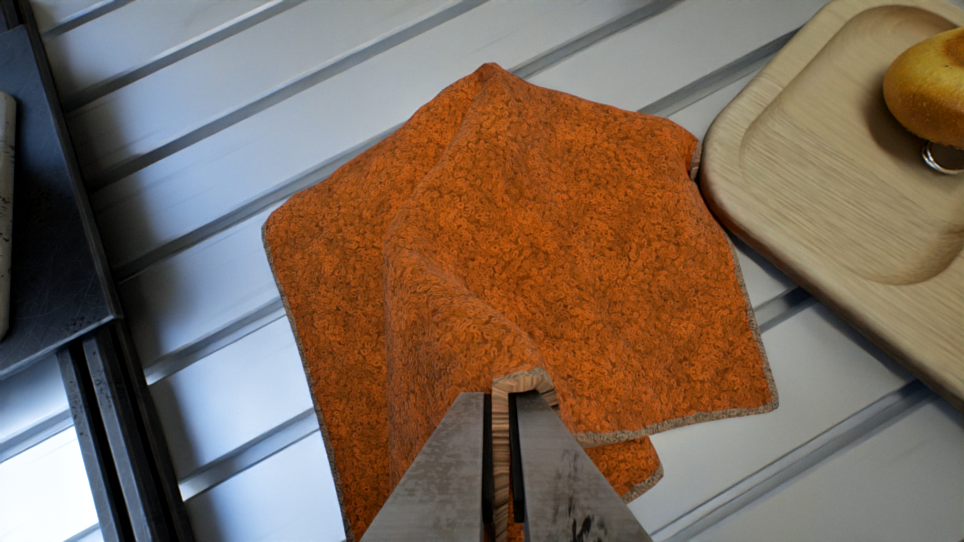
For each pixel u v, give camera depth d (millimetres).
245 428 190
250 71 237
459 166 170
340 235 185
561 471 82
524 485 80
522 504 82
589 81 223
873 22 209
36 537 184
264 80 235
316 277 189
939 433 174
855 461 174
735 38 225
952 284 169
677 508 173
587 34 232
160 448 185
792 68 196
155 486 178
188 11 250
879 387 180
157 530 165
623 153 190
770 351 186
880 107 202
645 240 183
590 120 197
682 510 173
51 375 201
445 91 200
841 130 200
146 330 204
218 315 204
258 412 192
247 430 190
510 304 170
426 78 229
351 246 183
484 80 190
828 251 187
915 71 174
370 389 182
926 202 190
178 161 226
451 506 75
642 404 167
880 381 180
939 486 170
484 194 171
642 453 164
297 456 186
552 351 165
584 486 78
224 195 219
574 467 83
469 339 120
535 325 168
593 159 192
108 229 218
